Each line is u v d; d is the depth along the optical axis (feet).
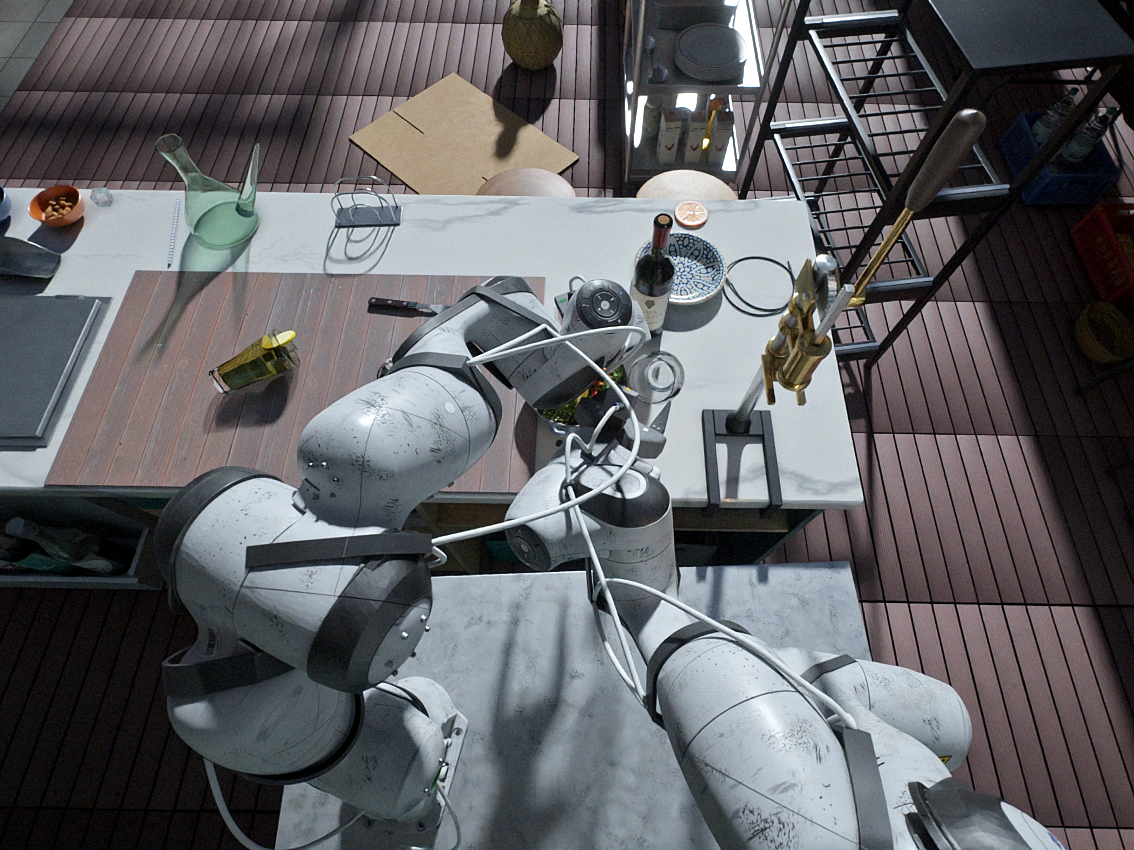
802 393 2.843
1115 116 9.303
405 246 4.365
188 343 3.982
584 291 2.261
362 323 4.059
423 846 2.973
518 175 5.911
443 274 4.255
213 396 3.810
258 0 10.710
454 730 3.174
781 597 3.505
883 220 4.974
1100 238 8.224
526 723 3.212
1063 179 8.205
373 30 10.353
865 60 5.749
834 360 3.962
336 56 10.042
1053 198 8.666
